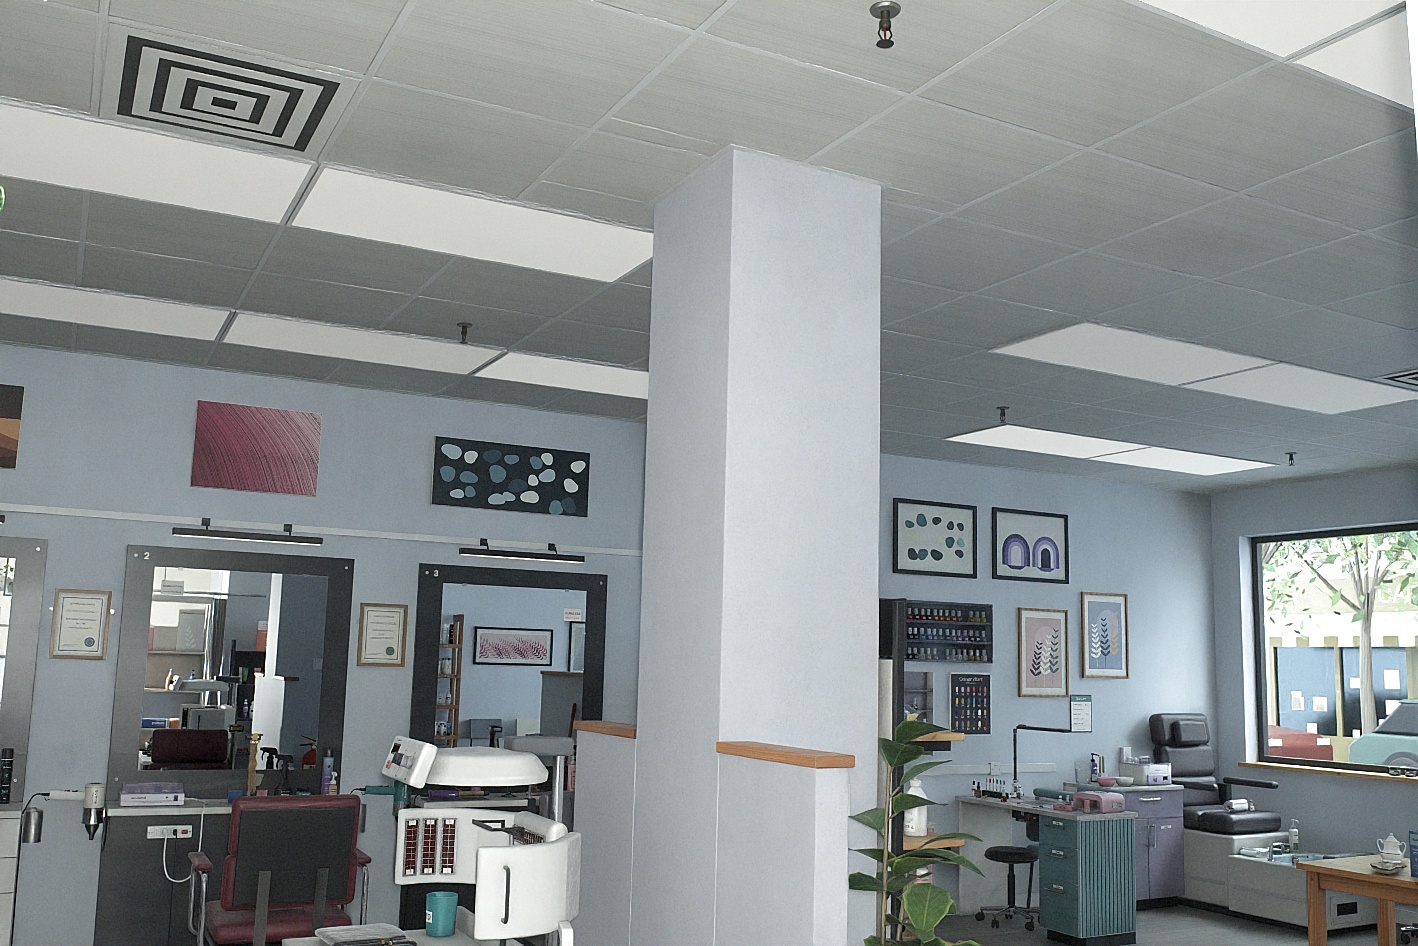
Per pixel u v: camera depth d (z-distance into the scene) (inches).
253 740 226.28
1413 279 169.07
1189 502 373.74
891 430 290.04
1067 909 279.96
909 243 161.30
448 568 262.20
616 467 284.76
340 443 255.67
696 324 136.74
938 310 191.30
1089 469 338.27
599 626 276.90
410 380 250.84
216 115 127.33
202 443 241.72
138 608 232.85
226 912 175.44
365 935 130.27
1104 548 354.60
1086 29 105.72
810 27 107.00
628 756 141.92
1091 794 288.61
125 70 117.59
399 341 218.05
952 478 331.12
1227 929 301.82
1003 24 105.47
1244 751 359.02
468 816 139.95
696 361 135.89
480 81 118.80
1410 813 312.95
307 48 112.95
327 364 238.67
